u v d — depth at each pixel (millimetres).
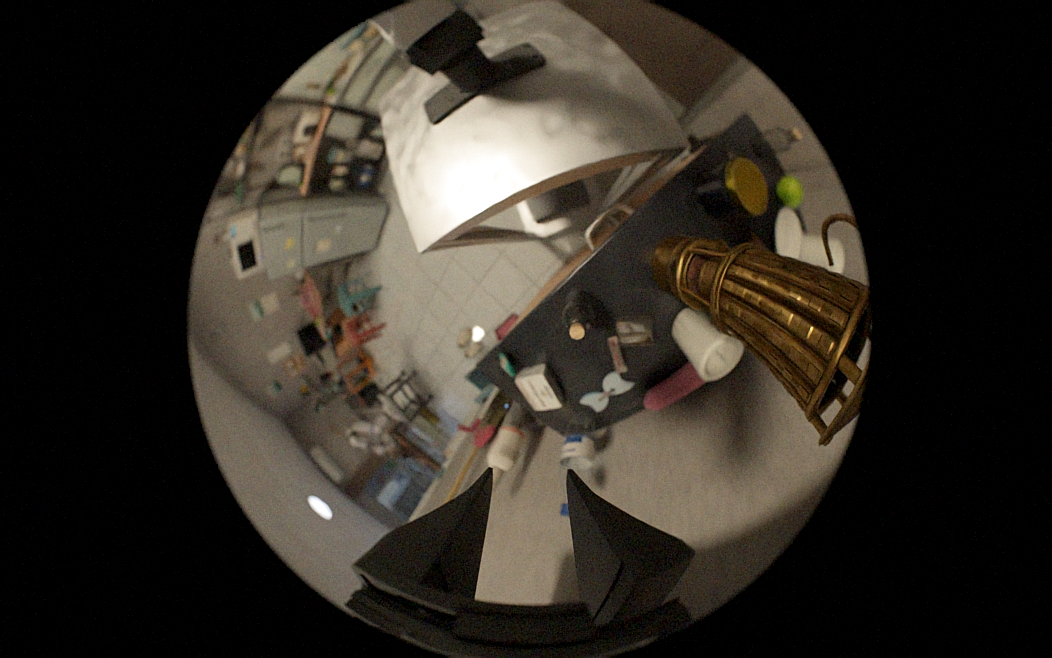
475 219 241
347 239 1000
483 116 147
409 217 240
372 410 2863
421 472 2949
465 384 1872
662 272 189
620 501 206
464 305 1425
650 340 229
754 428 108
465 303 1415
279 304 810
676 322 226
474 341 1558
